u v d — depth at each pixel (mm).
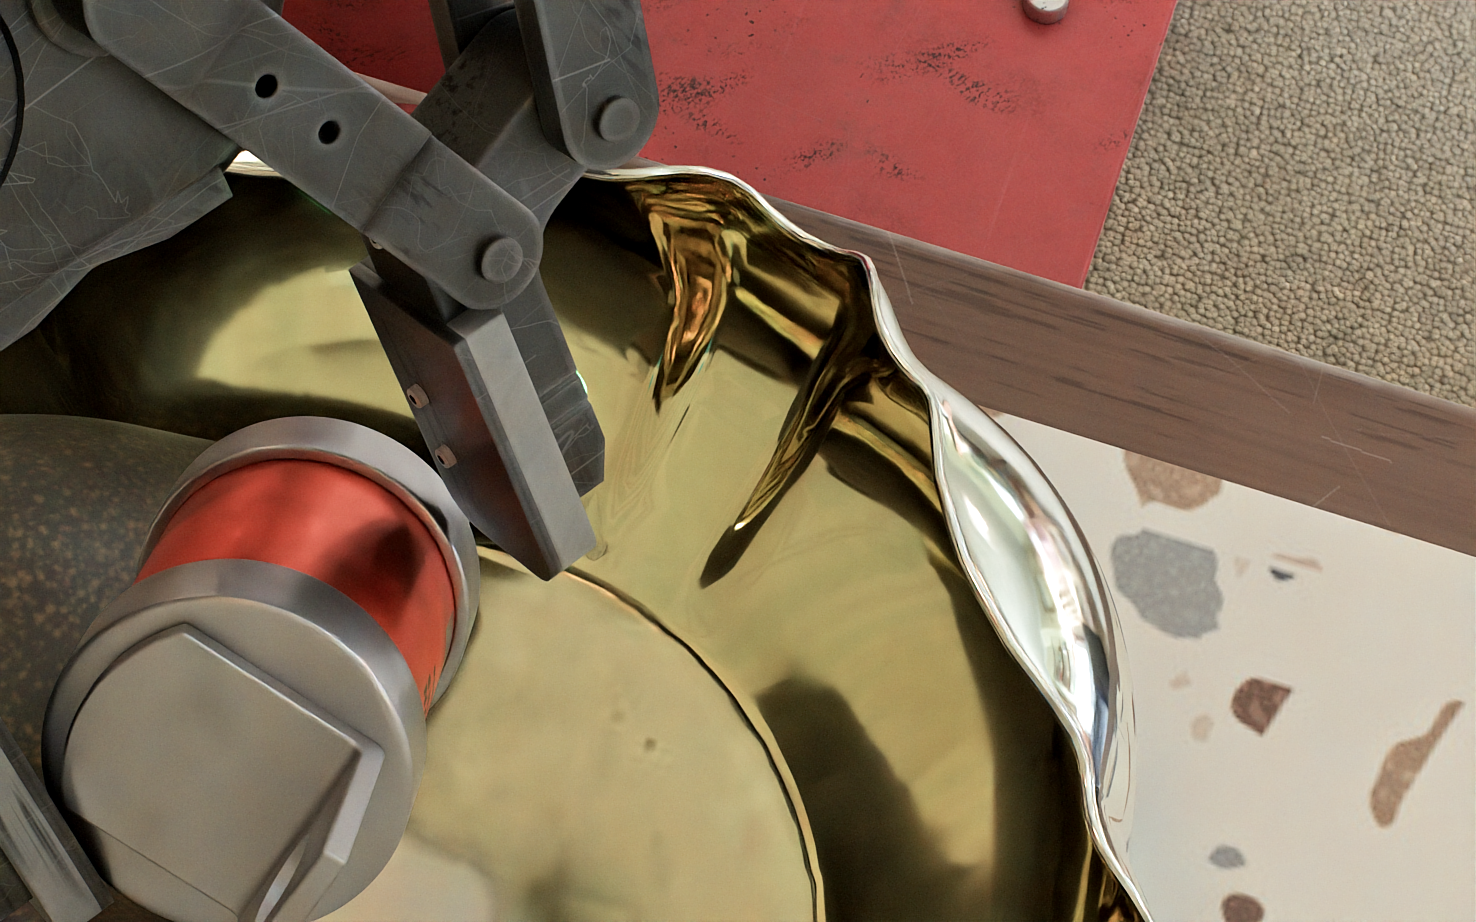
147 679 320
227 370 502
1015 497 434
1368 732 510
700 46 1256
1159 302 1233
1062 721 422
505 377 335
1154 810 503
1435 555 522
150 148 297
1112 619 439
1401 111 1271
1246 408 533
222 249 494
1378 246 1246
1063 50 1261
